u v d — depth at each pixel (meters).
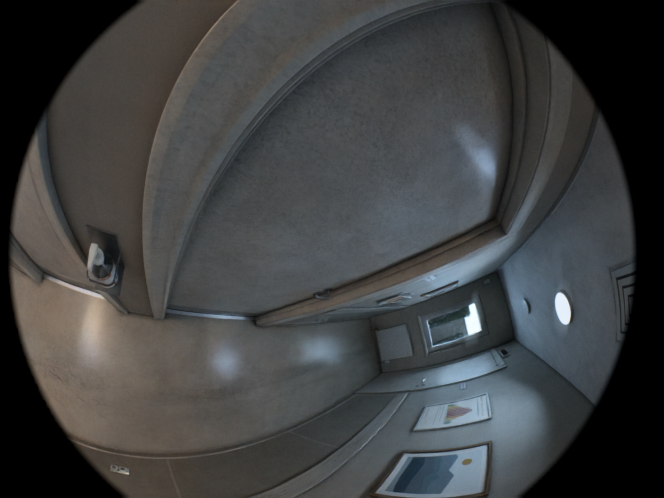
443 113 0.206
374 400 1.760
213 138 0.136
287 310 1.390
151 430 0.453
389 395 1.792
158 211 0.187
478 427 0.515
